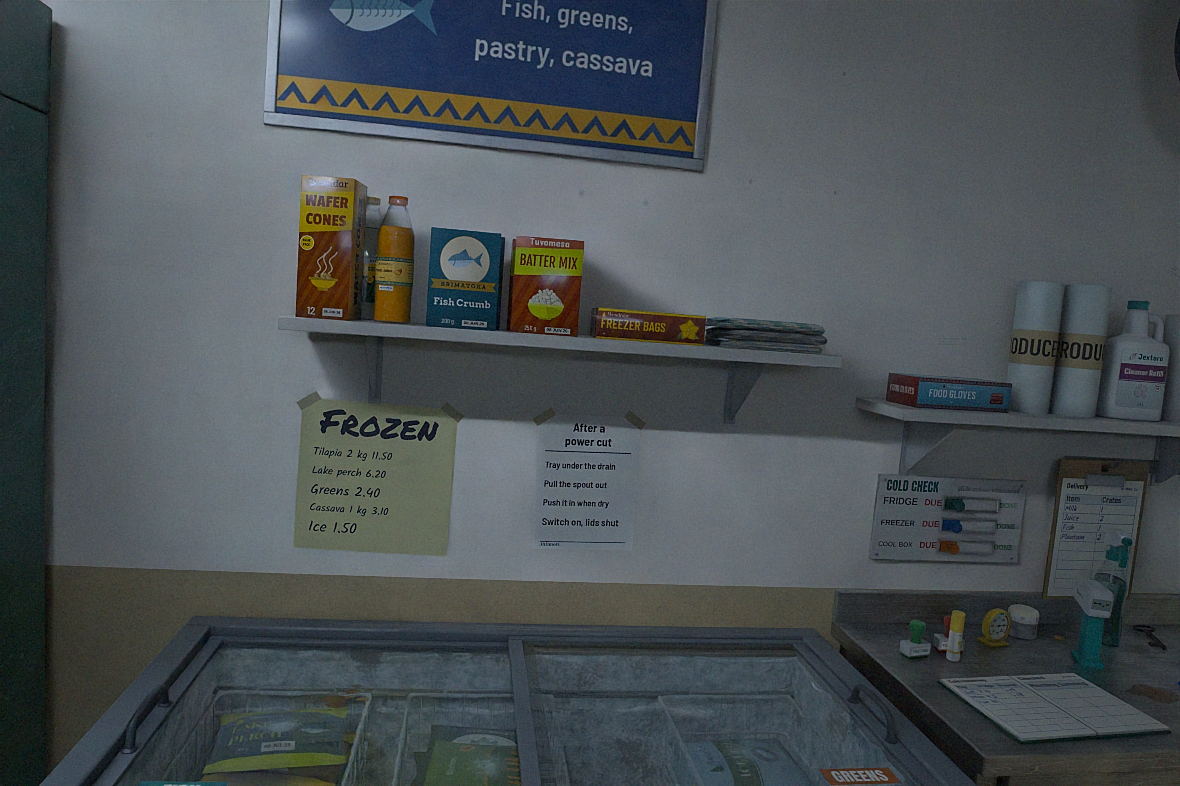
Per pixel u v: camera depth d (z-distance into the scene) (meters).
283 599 1.565
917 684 1.432
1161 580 1.847
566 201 1.559
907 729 1.263
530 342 1.379
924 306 1.687
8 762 1.358
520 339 1.376
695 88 1.564
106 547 1.507
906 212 1.659
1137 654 1.643
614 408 1.617
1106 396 1.639
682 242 1.600
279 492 1.542
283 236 1.492
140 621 1.530
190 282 1.477
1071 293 1.606
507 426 1.590
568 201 1.559
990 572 1.779
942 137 1.653
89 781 0.988
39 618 1.443
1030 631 1.683
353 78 1.473
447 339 1.359
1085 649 1.571
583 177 1.558
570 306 1.408
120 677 1.536
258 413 1.520
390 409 1.553
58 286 1.446
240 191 1.473
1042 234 1.708
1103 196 1.719
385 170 1.505
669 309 1.611
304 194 1.328
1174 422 1.659
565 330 1.412
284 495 1.544
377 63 1.476
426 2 1.477
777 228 1.624
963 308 1.700
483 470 1.593
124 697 1.174
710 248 1.609
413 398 1.558
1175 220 1.750
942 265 1.683
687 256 1.604
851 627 1.691
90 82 1.416
